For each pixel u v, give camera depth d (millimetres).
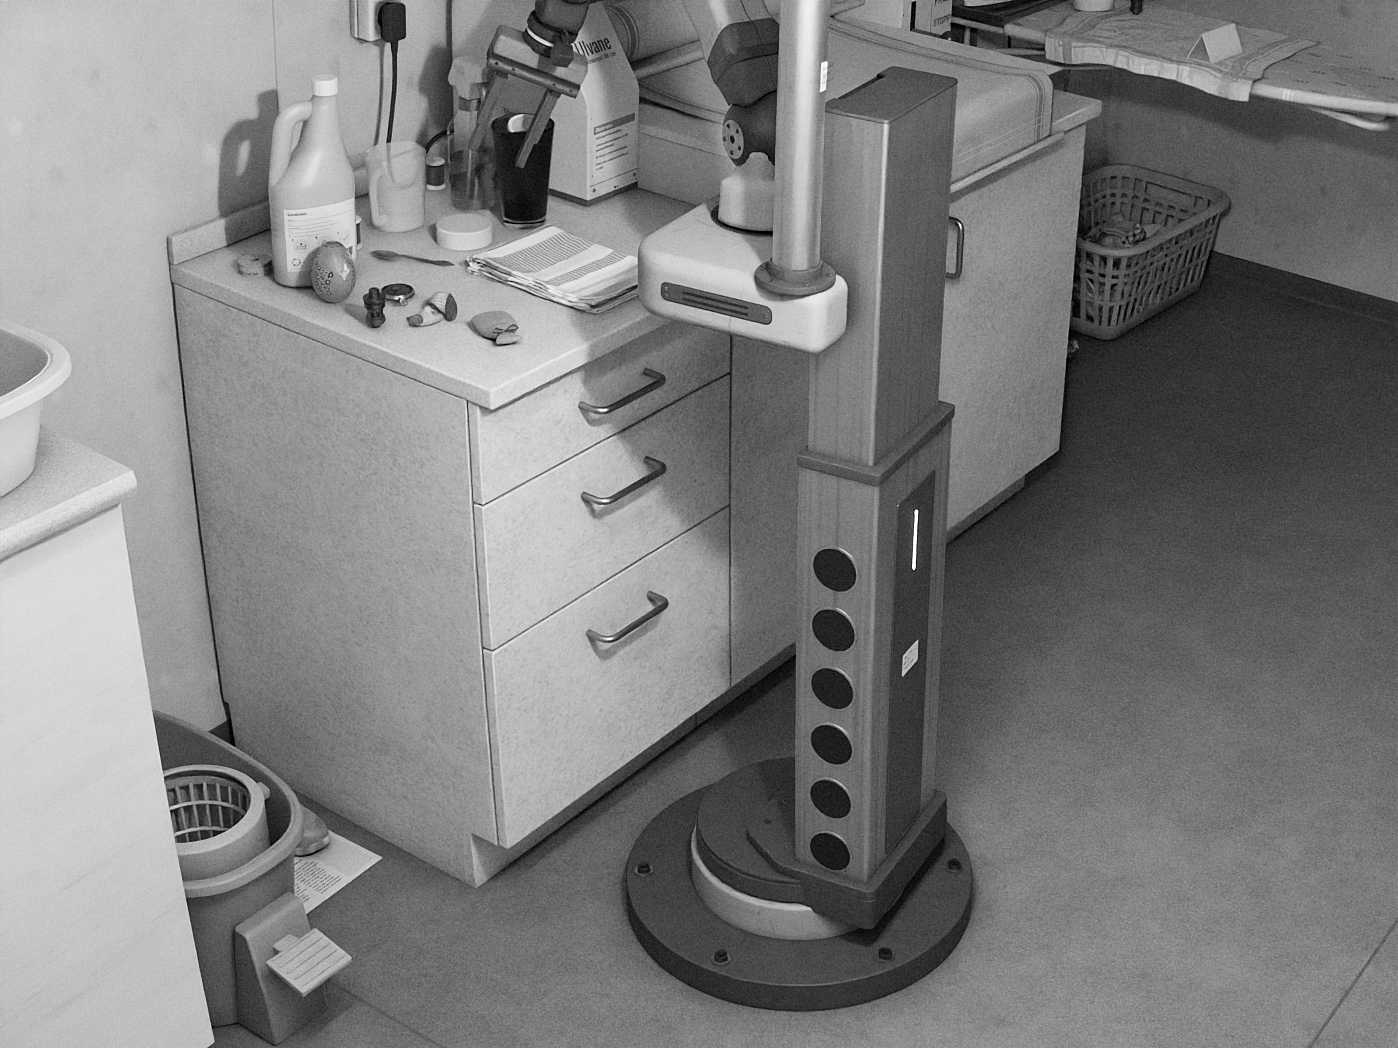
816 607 2517
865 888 2647
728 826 2750
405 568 2592
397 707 2698
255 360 2600
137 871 2086
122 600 1993
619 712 2861
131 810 2062
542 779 2730
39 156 2387
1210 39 3753
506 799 2666
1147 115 5078
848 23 3553
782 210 2254
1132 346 4690
